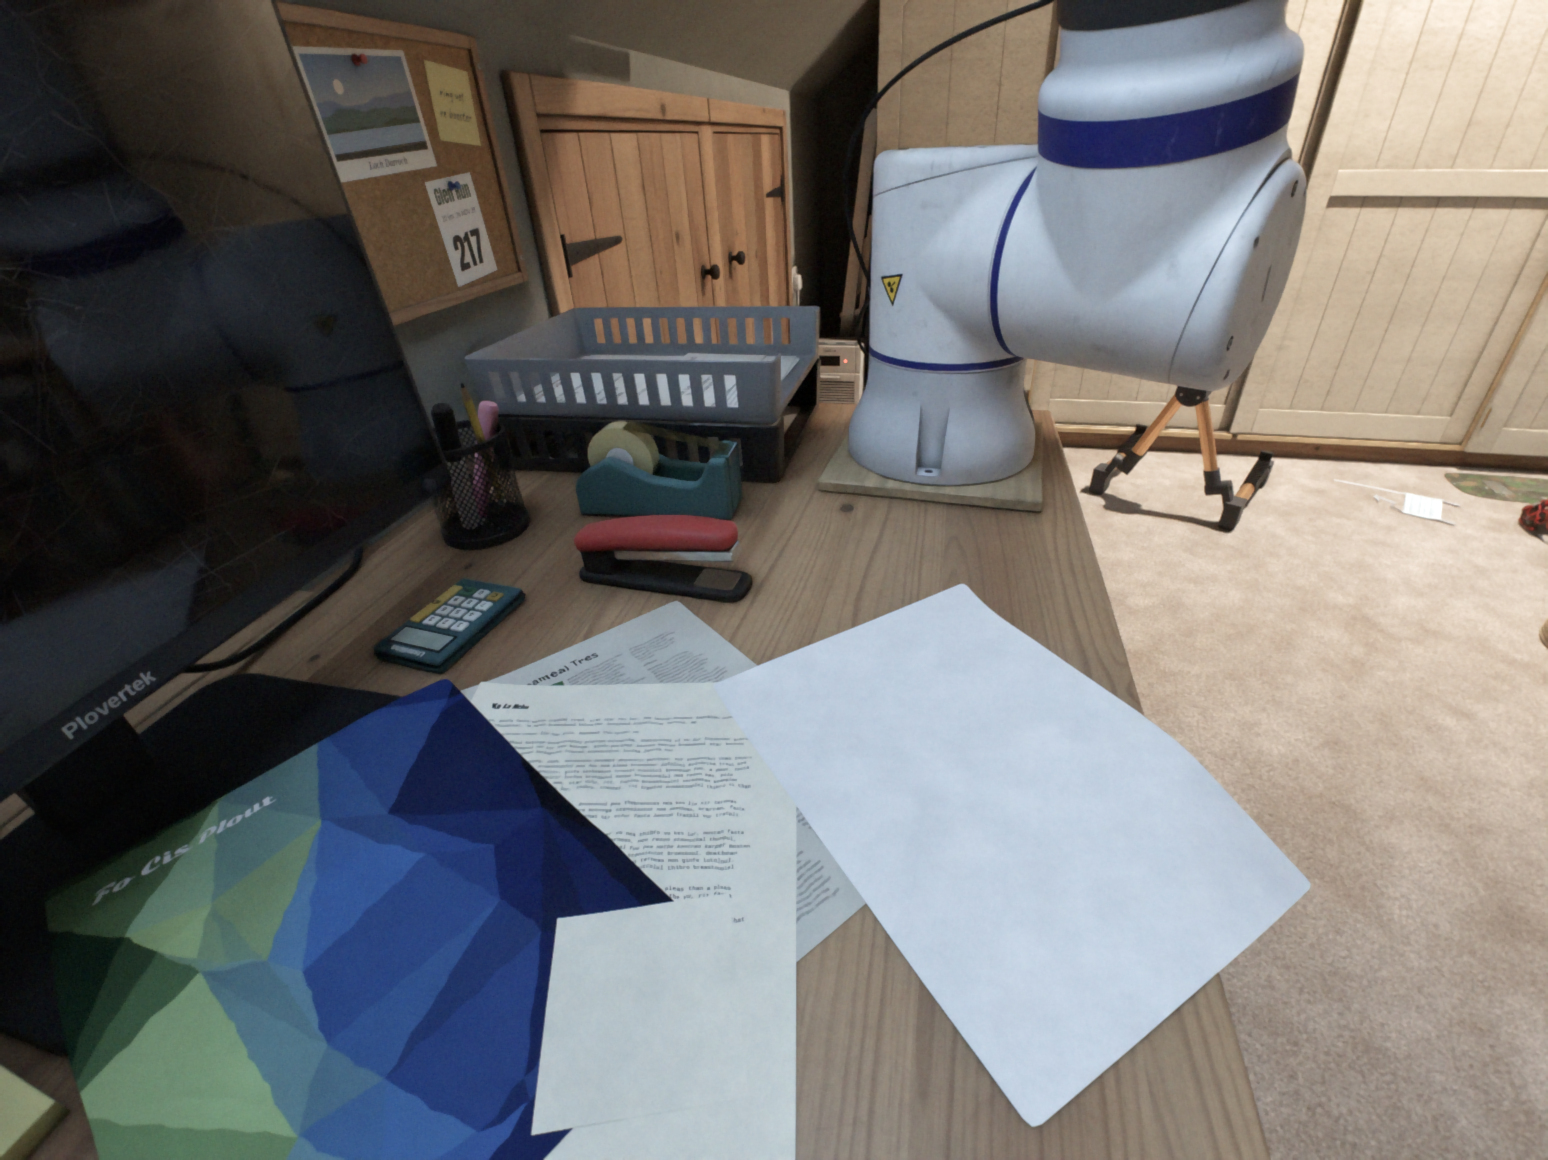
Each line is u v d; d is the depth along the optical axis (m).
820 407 0.904
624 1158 0.236
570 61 0.971
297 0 0.562
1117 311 0.477
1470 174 1.872
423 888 0.329
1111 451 2.552
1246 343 0.488
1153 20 0.368
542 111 0.894
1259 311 0.482
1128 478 2.349
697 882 0.327
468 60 0.759
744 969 0.291
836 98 2.636
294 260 0.388
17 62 0.261
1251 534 1.995
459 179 0.765
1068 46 0.416
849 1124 0.243
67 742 0.294
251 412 0.369
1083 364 0.544
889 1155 0.234
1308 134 1.936
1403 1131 0.790
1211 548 1.939
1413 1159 0.766
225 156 0.346
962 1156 0.233
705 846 0.344
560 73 0.950
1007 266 0.519
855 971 0.289
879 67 2.045
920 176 0.540
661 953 0.297
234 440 0.361
